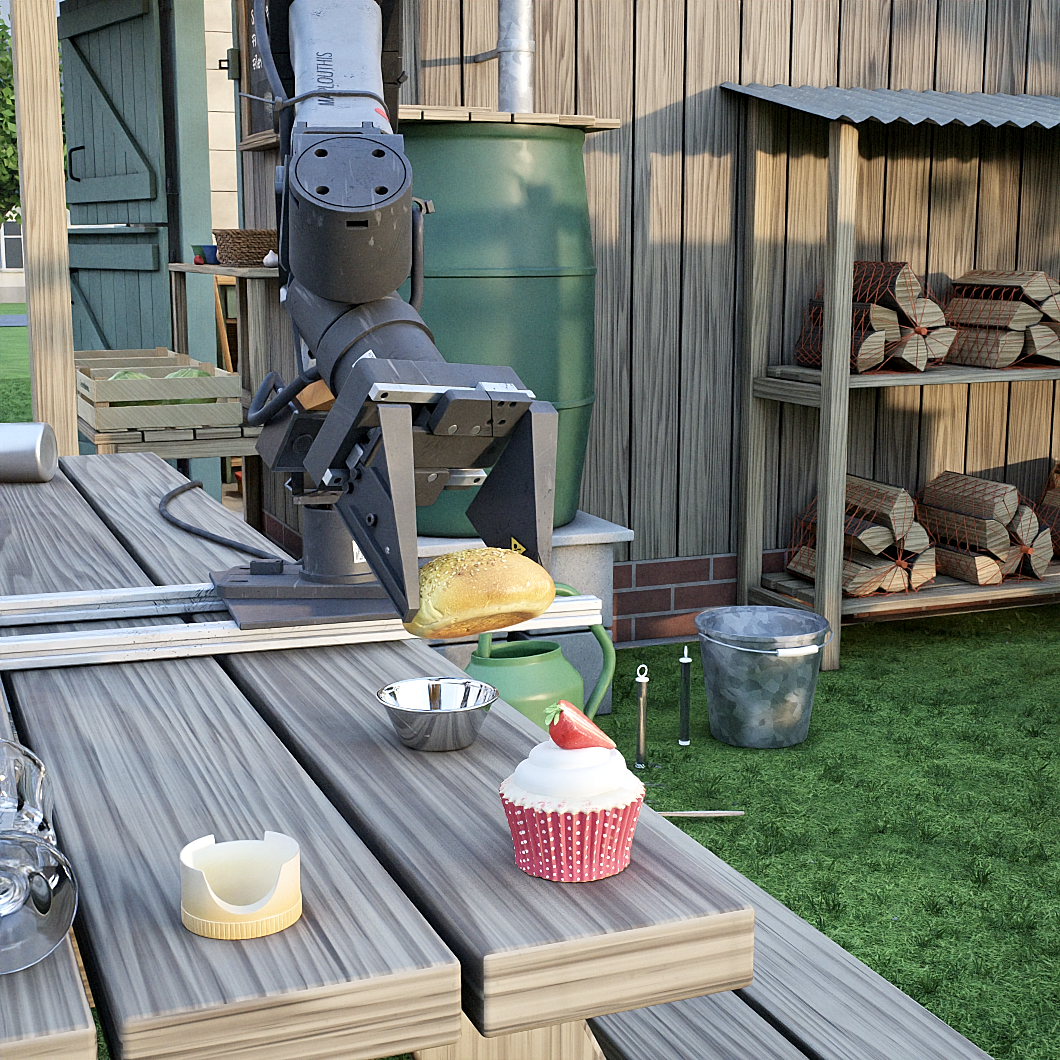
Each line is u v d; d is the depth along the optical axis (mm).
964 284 4266
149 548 1546
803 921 1409
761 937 1377
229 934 680
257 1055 633
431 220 3246
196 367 4156
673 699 3681
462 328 3266
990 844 2794
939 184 4326
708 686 3371
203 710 1014
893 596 4022
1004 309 4103
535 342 3315
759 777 3144
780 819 2916
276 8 1033
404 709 911
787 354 4236
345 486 782
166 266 5969
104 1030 663
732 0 4007
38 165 3477
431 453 796
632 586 4176
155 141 5908
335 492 1228
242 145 4626
